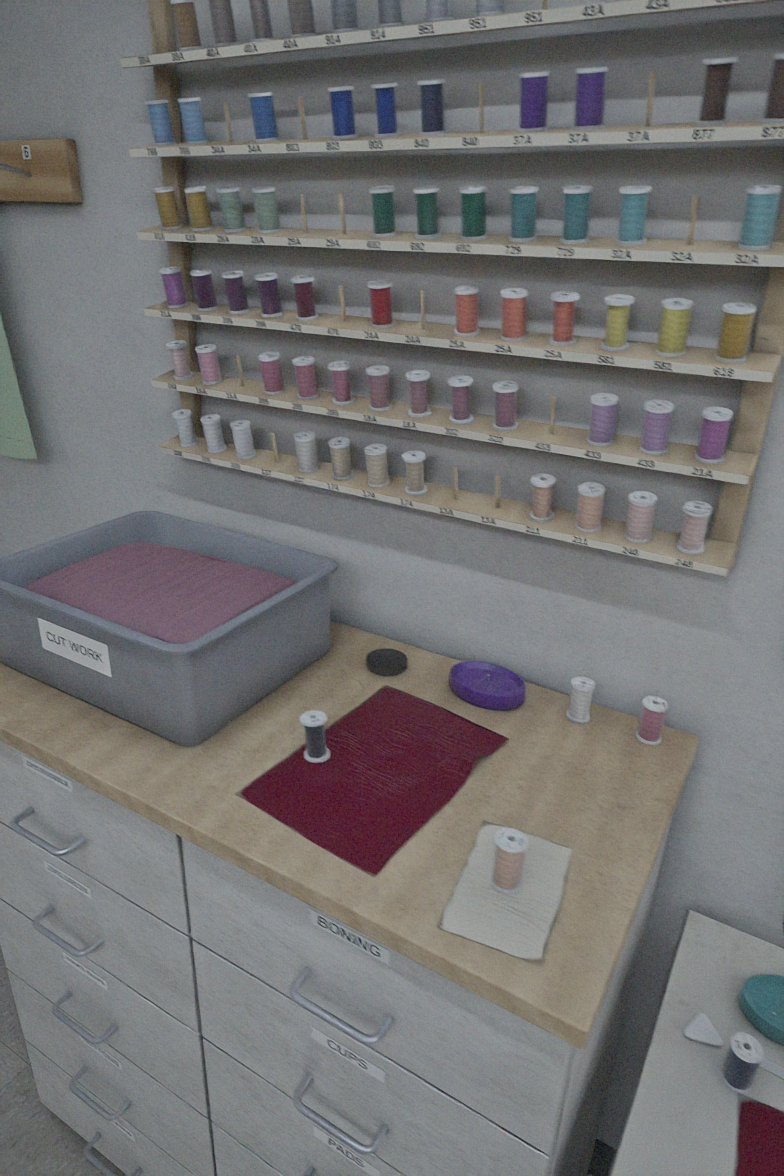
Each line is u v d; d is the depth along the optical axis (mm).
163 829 845
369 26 902
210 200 1102
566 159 841
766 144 745
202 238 1040
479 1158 750
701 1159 732
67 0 1111
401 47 891
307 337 1096
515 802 835
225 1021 922
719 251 732
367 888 718
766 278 783
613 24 776
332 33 927
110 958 1028
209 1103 1037
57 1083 1307
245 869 762
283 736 932
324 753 889
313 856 753
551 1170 727
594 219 847
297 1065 870
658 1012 873
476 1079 710
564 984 631
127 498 1424
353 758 896
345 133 899
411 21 876
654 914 1127
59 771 892
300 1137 924
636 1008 1207
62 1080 1289
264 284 1018
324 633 1096
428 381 1021
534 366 939
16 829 959
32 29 1162
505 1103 700
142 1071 1103
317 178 1003
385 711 987
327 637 1106
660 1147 741
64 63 1153
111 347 1309
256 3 894
